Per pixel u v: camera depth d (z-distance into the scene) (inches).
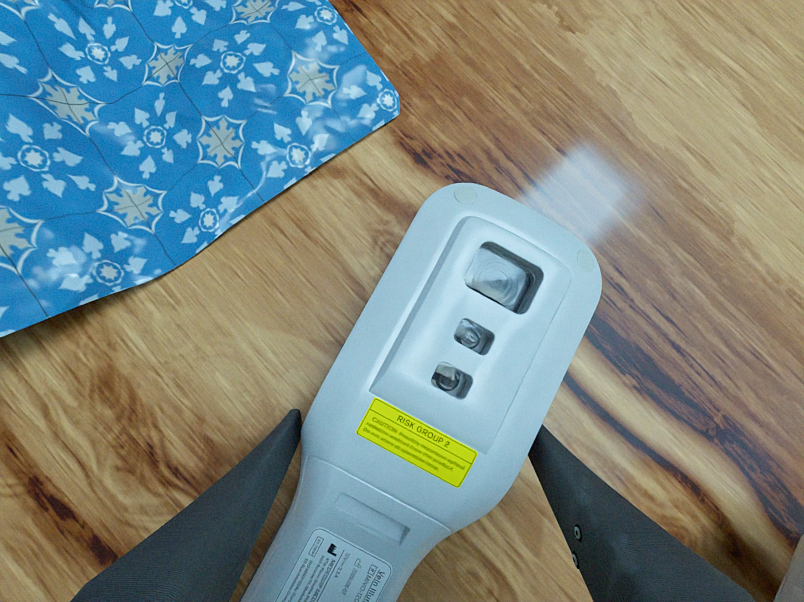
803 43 7.23
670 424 6.56
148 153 6.86
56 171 5.92
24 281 5.47
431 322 4.35
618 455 6.50
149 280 6.75
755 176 6.98
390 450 4.37
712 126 7.07
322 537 4.62
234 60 6.59
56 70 6.40
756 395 6.61
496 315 4.41
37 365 6.60
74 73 6.61
